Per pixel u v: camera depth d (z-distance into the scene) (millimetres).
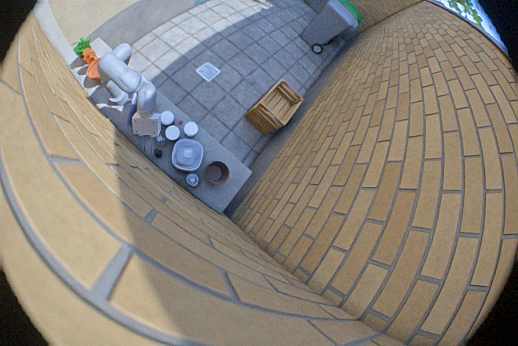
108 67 366
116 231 104
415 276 212
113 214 121
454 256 149
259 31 1960
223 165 948
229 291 155
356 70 1301
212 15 1691
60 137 109
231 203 1492
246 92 1848
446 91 353
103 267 60
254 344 76
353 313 263
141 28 1201
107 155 245
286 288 283
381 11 1664
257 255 484
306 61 2252
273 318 133
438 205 261
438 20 447
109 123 646
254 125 1870
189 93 1599
